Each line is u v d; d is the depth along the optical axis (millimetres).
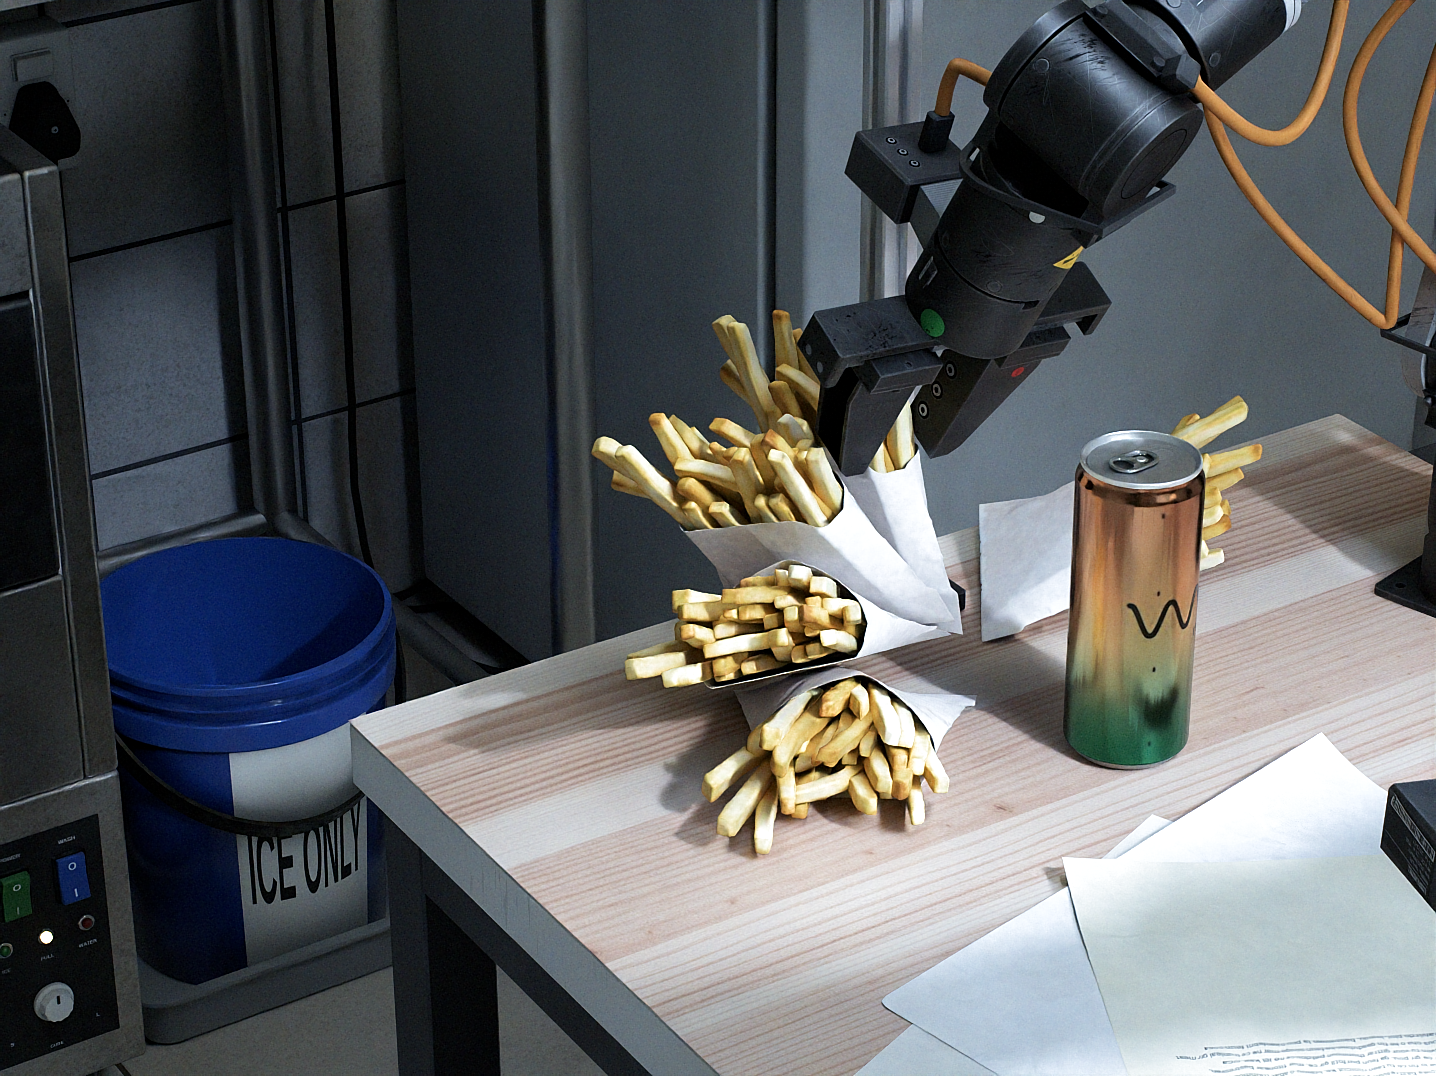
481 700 1647
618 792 1575
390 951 2721
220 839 2627
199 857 2638
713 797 1542
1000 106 1429
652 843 1538
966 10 2492
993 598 1714
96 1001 2488
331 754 2624
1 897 2402
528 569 3017
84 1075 2509
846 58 2449
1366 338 2863
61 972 2461
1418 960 1454
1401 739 1612
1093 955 1457
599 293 2779
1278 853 1527
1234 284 2753
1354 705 1639
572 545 2588
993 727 1623
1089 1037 1409
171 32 2898
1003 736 1616
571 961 1485
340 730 2621
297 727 2584
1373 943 1465
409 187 3016
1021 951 1461
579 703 1644
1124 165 1396
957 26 2493
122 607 2726
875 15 1585
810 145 2466
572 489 2566
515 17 2776
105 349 2982
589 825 1551
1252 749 1605
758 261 2563
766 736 1535
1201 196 2694
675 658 1534
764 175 2531
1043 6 2530
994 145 1451
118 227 2942
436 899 1622
